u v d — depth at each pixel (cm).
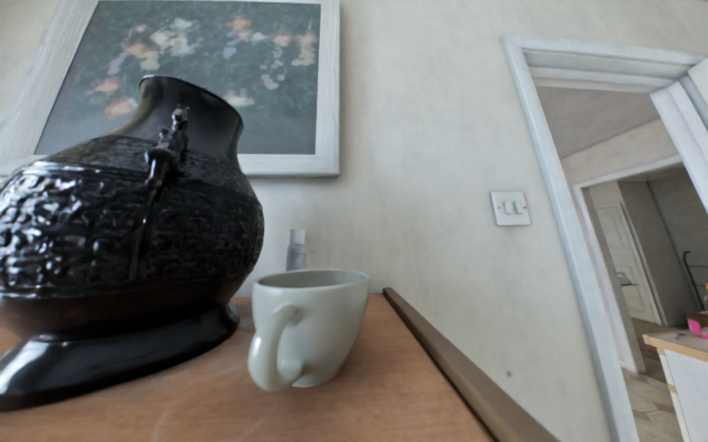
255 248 18.9
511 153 45.2
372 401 9.8
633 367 164.1
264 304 10.4
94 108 40.3
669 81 62.6
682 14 66.2
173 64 43.8
